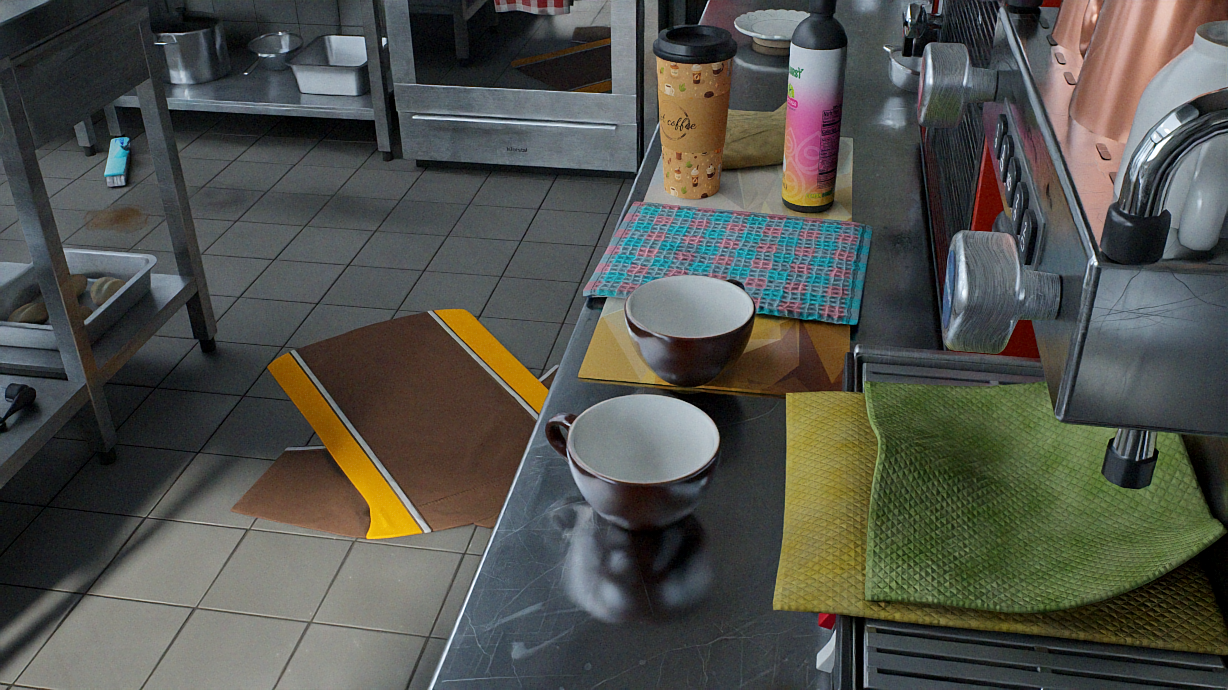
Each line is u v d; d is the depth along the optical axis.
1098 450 0.598
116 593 2.011
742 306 0.911
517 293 2.904
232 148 3.744
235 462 2.324
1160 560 0.508
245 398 2.518
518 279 2.967
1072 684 0.497
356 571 2.050
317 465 2.302
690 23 3.804
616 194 3.406
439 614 1.961
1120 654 0.512
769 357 0.940
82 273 2.555
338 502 2.203
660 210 1.161
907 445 0.600
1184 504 0.559
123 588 2.021
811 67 1.091
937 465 0.595
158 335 2.751
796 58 1.098
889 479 0.583
